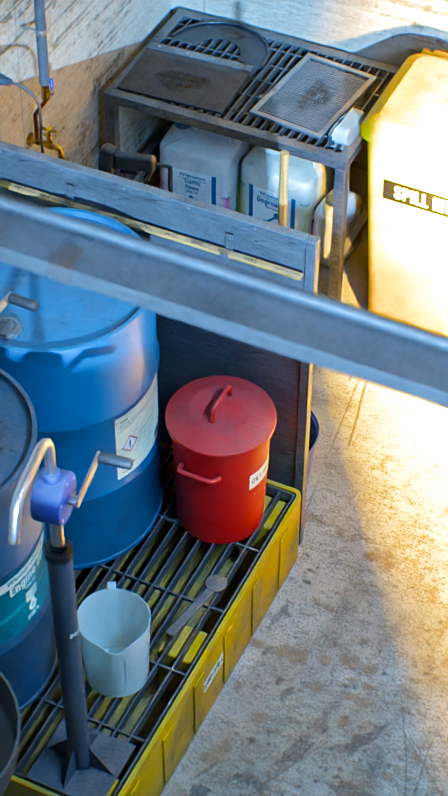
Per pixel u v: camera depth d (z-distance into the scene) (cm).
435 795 503.0
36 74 581.9
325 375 622.0
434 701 526.2
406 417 608.2
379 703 525.6
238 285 260.6
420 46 629.5
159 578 521.6
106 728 484.4
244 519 524.0
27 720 518.4
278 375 521.7
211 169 656.3
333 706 524.8
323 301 254.9
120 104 623.1
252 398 510.4
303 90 623.4
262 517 536.1
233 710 523.5
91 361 466.4
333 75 630.1
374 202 593.3
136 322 471.0
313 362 252.9
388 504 580.7
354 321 255.6
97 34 615.1
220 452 498.3
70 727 458.2
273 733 517.9
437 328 621.4
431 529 573.3
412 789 504.4
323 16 639.4
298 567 561.9
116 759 474.9
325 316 256.2
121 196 501.3
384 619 547.7
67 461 489.6
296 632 544.0
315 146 602.1
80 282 263.3
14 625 461.7
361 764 510.4
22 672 477.0
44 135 584.0
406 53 634.3
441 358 250.5
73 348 460.2
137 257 264.8
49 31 580.4
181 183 666.6
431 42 626.3
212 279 261.5
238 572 558.7
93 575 523.4
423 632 544.2
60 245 266.6
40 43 559.5
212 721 520.6
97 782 469.7
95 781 469.9
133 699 524.4
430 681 531.3
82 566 521.5
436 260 599.0
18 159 507.6
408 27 626.3
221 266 259.8
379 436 601.9
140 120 674.8
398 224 595.1
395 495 583.4
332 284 636.0
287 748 514.2
